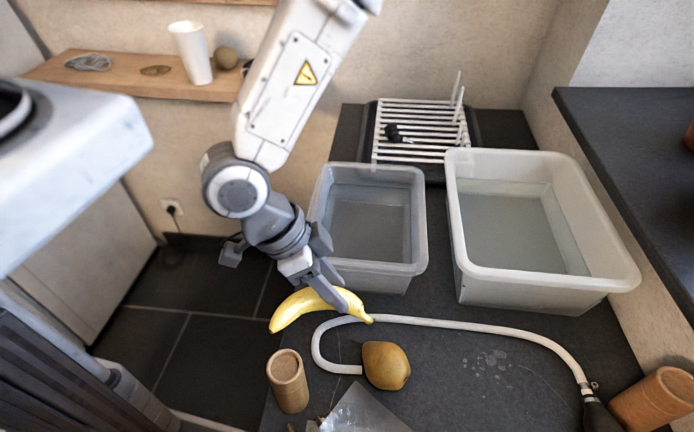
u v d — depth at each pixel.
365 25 1.029
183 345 1.525
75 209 0.251
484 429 0.497
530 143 0.970
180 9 1.066
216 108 1.280
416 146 0.885
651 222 0.538
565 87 0.835
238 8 1.042
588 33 0.783
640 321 0.564
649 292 0.551
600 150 0.664
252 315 1.616
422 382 0.540
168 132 1.382
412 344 0.581
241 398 1.373
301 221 0.414
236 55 1.068
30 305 1.217
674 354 0.503
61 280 1.319
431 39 1.033
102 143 0.261
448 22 0.999
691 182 0.597
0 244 0.212
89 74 1.062
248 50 1.121
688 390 0.433
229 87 1.006
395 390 0.504
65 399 0.559
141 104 1.310
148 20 1.100
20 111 0.241
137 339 1.549
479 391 0.531
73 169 0.244
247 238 0.393
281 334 1.550
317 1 0.287
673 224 0.534
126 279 1.649
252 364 1.462
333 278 0.536
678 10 0.726
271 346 1.513
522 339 0.586
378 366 0.501
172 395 1.387
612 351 0.572
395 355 0.507
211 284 1.737
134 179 1.585
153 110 1.321
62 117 0.255
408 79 1.120
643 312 0.559
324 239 0.438
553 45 0.938
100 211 1.466
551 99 0.916
